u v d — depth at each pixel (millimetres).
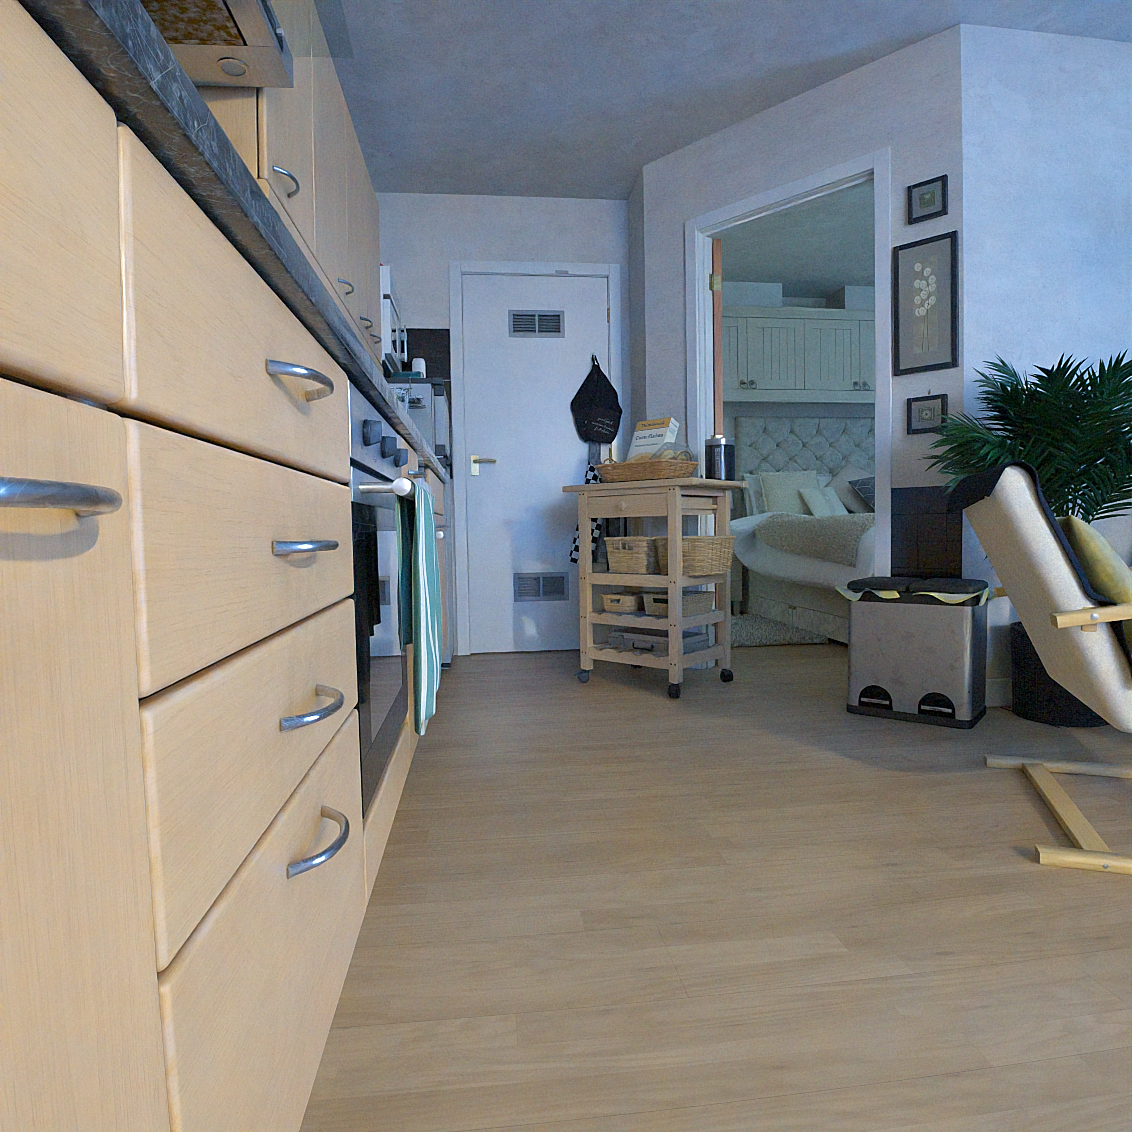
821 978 1048
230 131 1471
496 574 3858
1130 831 1508
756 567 4791
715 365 3364
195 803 413
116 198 333
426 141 3200
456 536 3807
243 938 484
